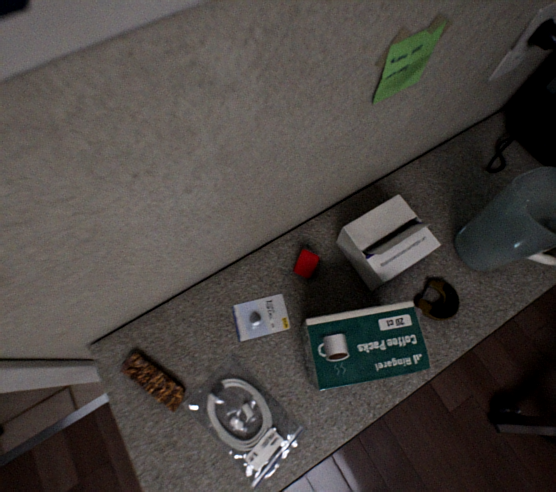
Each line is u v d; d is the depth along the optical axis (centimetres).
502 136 68.6
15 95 17.3
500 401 127.3
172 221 36.5
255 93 27.0
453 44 37.7
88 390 132.3
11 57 15.5
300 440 48.4
